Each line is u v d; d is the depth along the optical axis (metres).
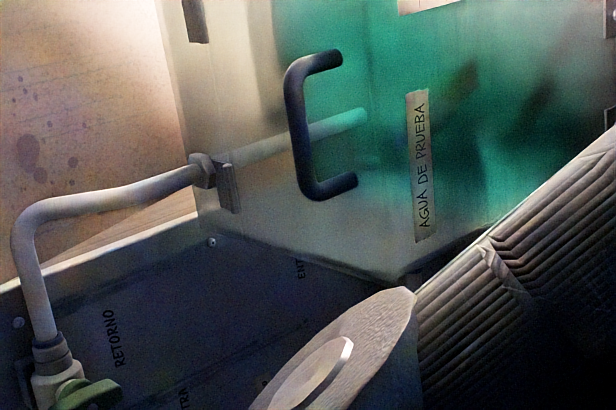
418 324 0.060
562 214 0.057
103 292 0.547
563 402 0.053
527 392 0.054
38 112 0.707
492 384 0.055
